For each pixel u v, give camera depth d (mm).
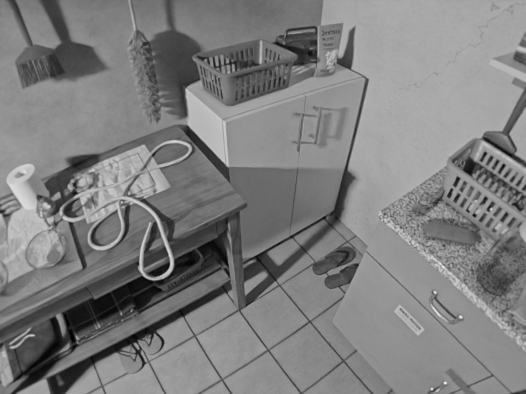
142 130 1192
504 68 651
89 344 1141
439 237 749
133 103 1097
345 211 1841
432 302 749
